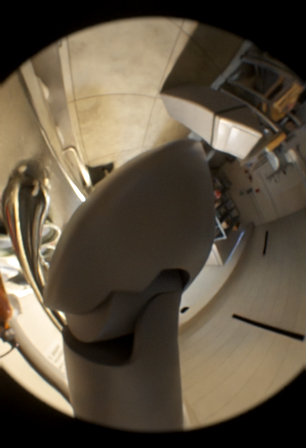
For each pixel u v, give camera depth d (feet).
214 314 3.336
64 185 0.293
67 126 0.594
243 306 2.371
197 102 0.677
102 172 3.172
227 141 1.154
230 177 8.753
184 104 0.900
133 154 3.193
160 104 1.307
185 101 0.787
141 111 1.438
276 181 3.411
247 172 6.121
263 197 5.731
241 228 9.736
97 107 0.781
